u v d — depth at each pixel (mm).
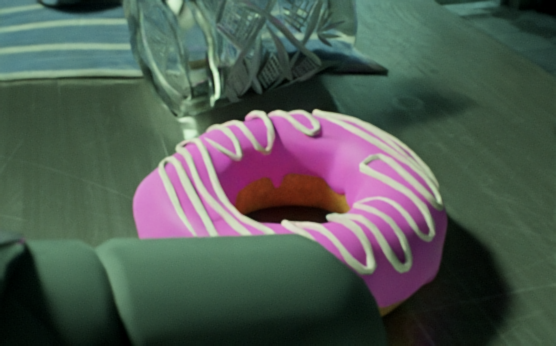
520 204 271
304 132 249
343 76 380
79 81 383
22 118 345
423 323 216
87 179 294
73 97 365
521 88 364
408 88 365
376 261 196
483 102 350
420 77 377
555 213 265
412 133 323
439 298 226
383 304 202
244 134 251
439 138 318
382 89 365
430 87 366
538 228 257
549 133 321
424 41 424
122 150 314
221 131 252
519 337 209
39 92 372
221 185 233
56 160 308
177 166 230
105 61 401
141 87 373
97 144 320
